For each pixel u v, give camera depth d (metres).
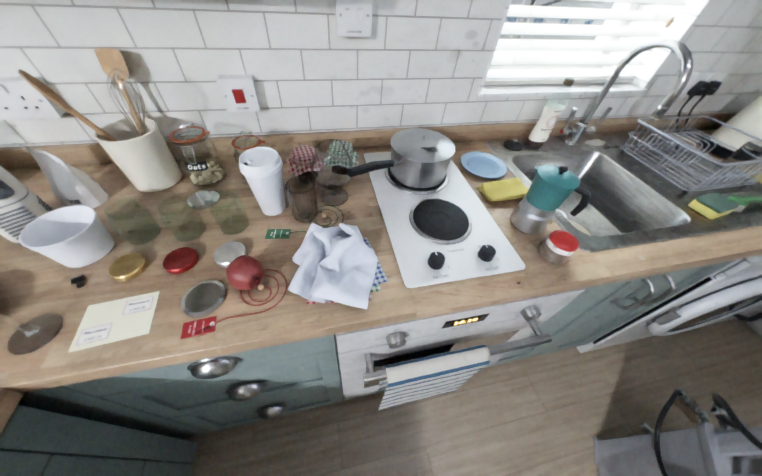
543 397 1.240
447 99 0.880
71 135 0.729
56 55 0.608
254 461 1.034
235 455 1.042
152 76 0.672
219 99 0.741
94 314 0.487
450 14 0.709
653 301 0.791
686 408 1.243
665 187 0.877
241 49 0.670
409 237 0.648
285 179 0.784
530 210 0.652
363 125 0.885
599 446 1.107
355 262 0.581
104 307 0.496
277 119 0.813
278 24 0.650
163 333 0.472
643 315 1.066
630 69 1.042
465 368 0.649
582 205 0.589
